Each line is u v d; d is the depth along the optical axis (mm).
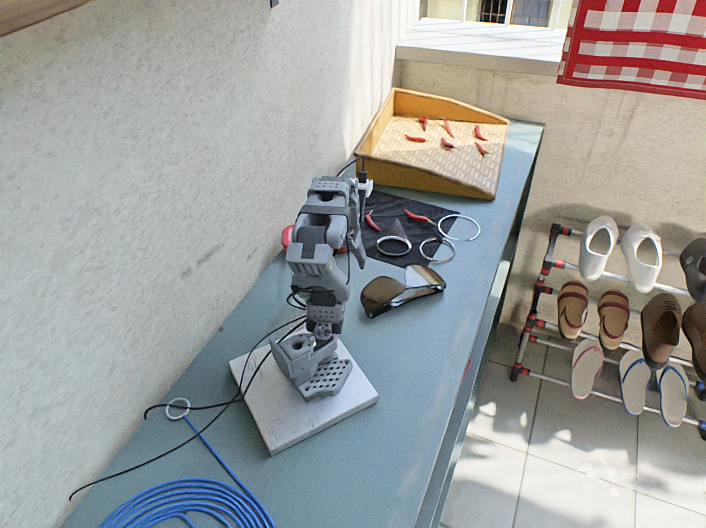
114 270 627
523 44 1308
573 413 1621
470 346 784
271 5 791
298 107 954
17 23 257
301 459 661
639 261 1314
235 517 607
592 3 969
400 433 681
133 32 567
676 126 1246
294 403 702
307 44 928
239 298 924
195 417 715
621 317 1491
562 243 1589
